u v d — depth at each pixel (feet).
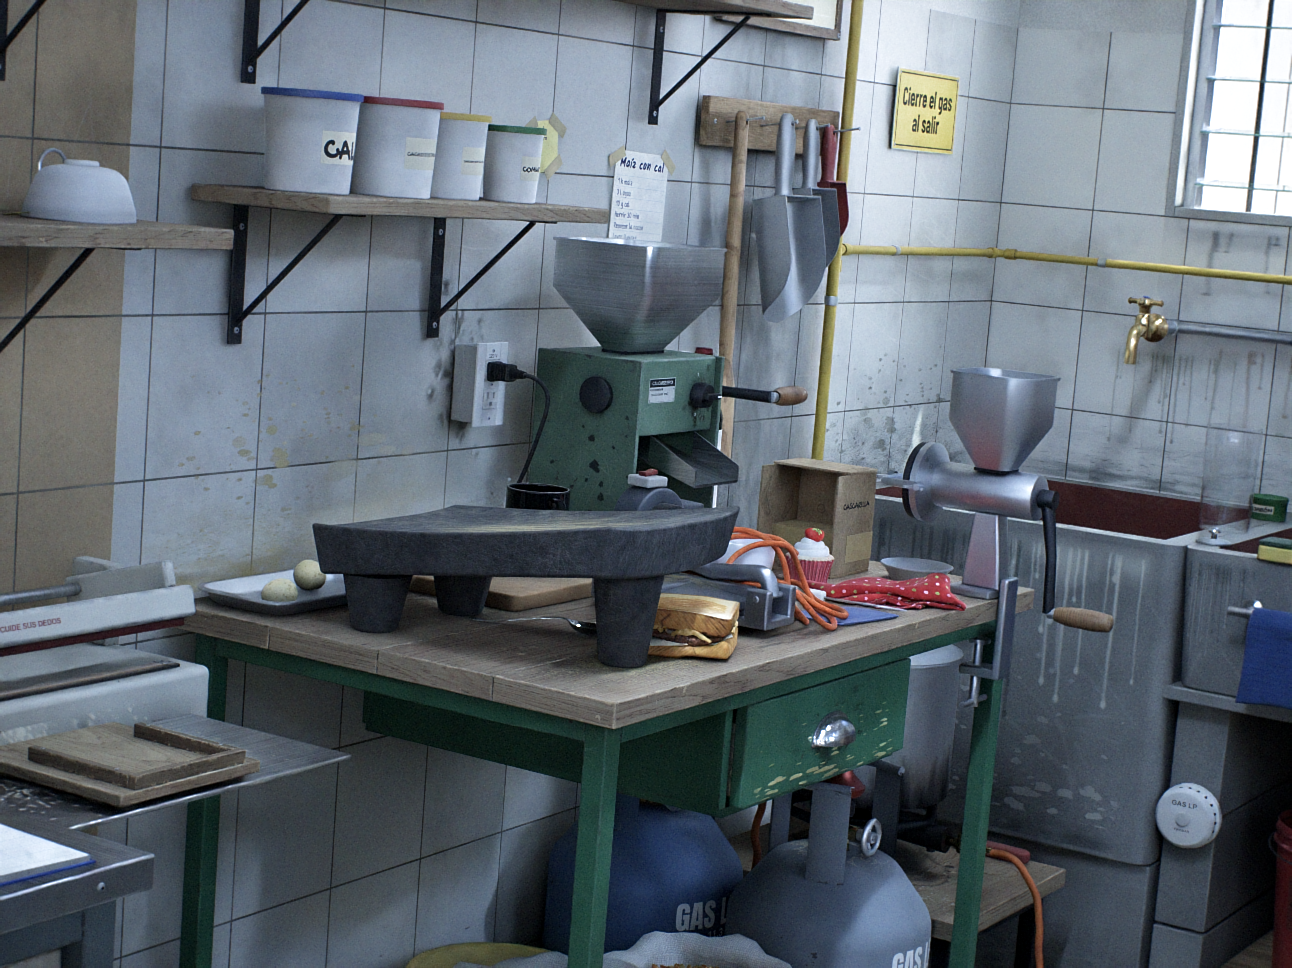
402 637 9.197
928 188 14.895
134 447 9.331
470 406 10.915
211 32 9.370
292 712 10.373
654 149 12.183
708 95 12.417
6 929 5.825
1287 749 14.155
